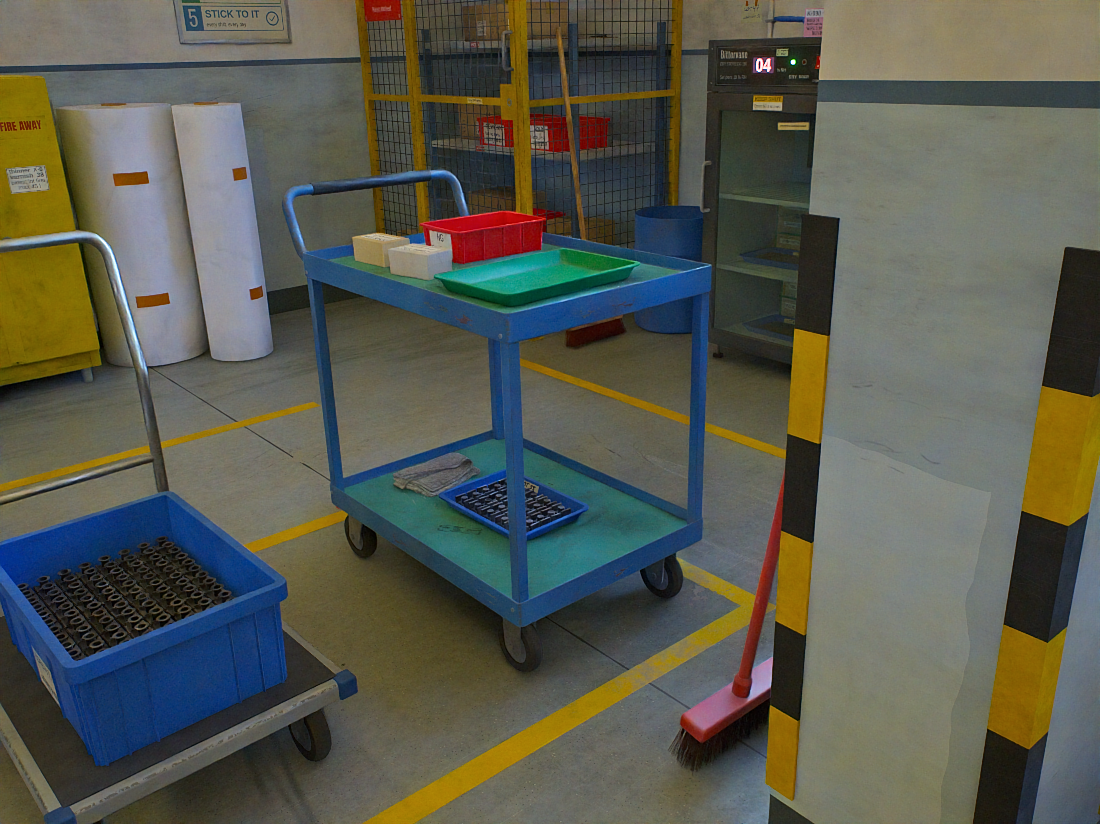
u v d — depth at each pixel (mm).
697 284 2015
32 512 2854
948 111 1065
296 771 1805
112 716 1530
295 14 4600
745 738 1858
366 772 1797
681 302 4334
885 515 1257
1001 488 1126
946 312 1124
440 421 3458
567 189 5357
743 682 1787
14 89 3481
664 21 4553
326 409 2382
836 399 1270
